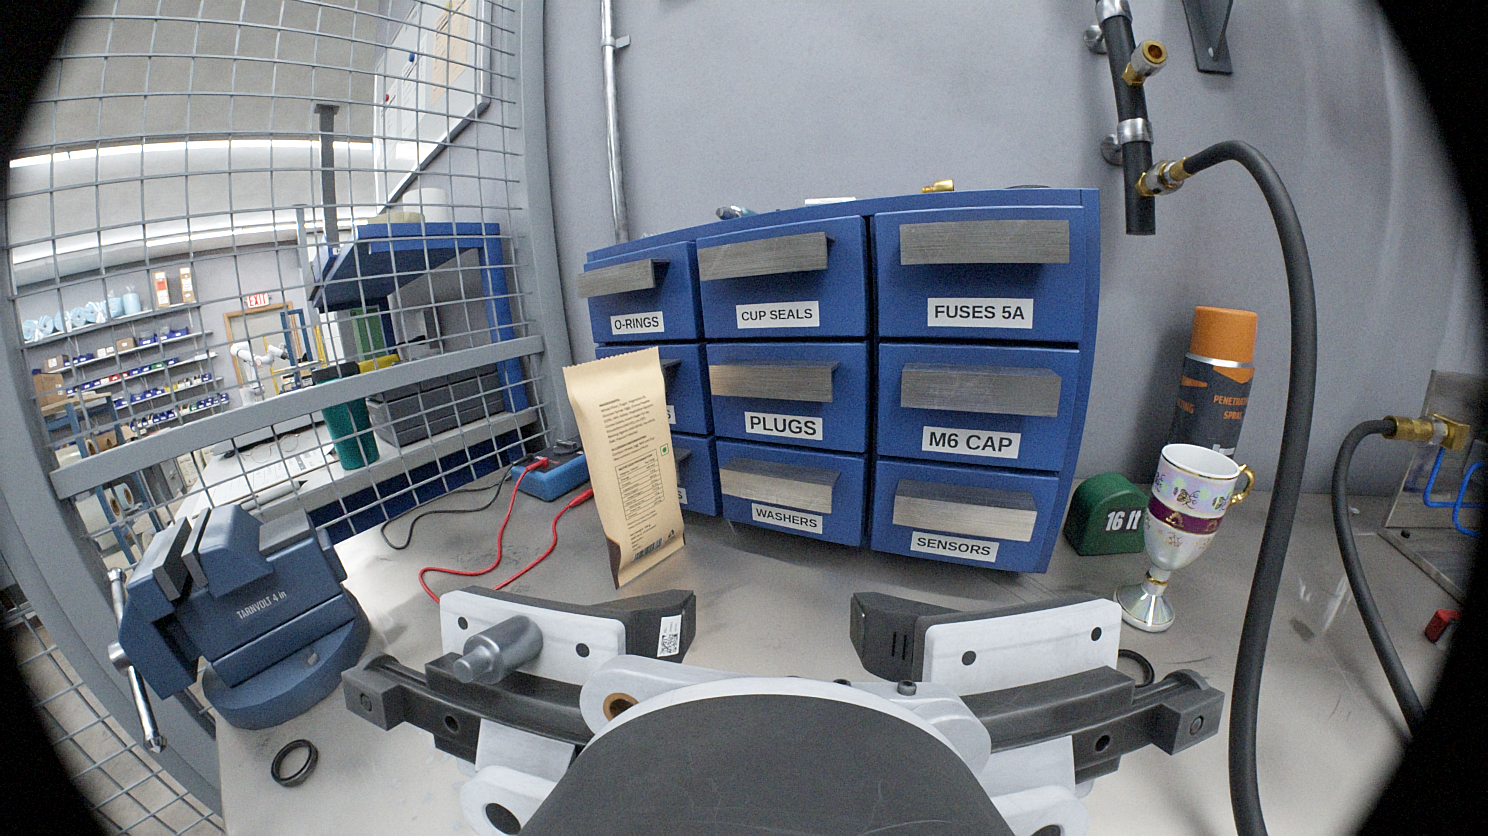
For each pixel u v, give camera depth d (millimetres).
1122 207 262
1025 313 188
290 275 3838
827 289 244
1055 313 180
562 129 568
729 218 312
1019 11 242
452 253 759
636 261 283
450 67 661
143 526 1503
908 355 230
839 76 356
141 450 163
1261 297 201
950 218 195
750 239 259
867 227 284
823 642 218
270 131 241
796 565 295
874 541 277
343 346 2158
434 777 125
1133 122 197
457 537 352
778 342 276
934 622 62
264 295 3521
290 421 743
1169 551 148
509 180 550
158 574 86
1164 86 197
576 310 663
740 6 374
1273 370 206
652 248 302
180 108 865
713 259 252
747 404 299
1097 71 228
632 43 458
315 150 2123
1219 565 176
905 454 248
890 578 265
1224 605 145
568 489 442
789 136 407
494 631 55
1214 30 137
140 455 162
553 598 270
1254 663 68
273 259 3575
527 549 334
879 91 343
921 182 356
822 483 261
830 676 193
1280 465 80
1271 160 157
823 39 348
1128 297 282
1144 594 168
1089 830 78
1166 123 210
